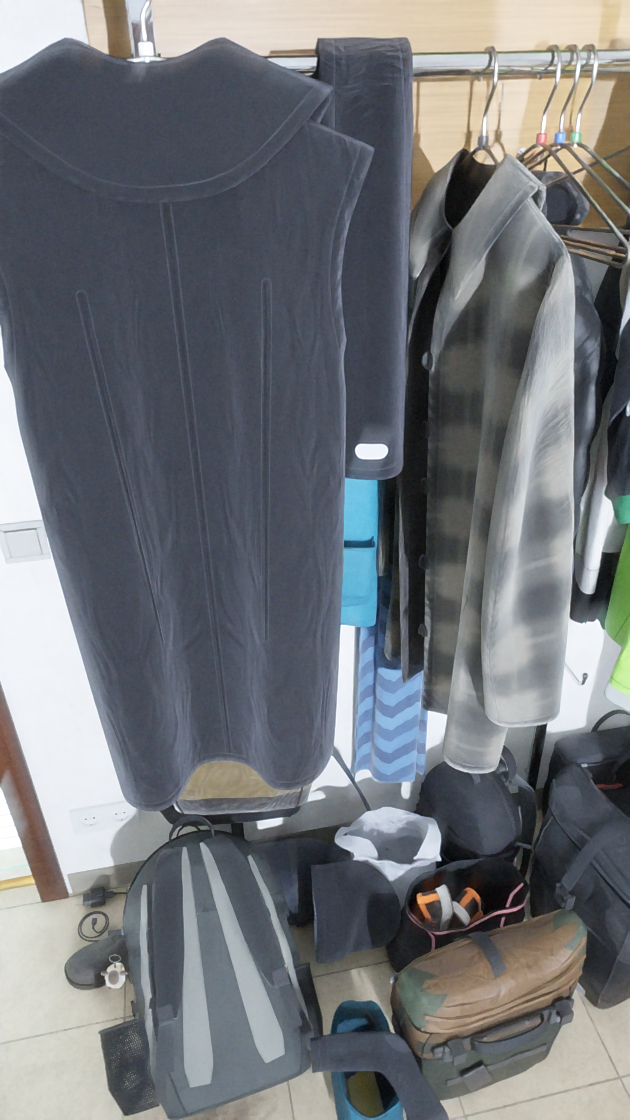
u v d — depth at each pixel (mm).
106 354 826
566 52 877
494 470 954
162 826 1842
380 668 1650
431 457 1086
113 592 955
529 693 1046
